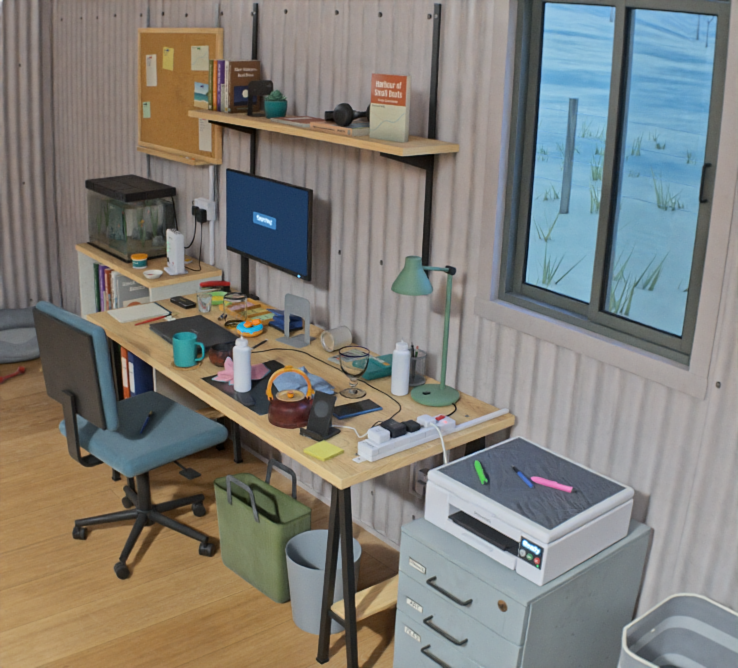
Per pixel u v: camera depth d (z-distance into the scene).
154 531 3.351
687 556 2.339
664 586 2.407
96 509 3.470
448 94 2.685
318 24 3.097
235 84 3.275
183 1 3.765
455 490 2.263
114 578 3.040
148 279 3.680
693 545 2.308
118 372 3.450
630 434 2.428
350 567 2.469
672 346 2.300
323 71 3.108
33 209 5.276
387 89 2.630
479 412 2.712
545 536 2.054
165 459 2.974
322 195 3.258
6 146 5.037
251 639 2.781
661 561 2.410
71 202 5.124
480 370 2.809
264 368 2.942
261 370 2.927
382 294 3.106
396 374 2.782
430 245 2.894
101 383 2.749
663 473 2.348
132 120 4.339
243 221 3.366
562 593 2.146
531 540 2.091
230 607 2.935
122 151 4.457
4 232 5.201
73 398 2.870
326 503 3.616
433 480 2.321
